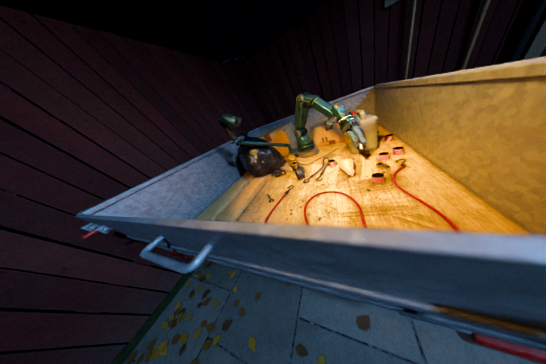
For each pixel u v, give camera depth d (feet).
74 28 2.224
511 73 0.727
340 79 5.475
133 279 2.332
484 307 0.297
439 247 0.167
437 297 0.329
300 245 0.277
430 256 0.177
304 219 1.496
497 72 0.787
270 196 2.172
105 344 2.021
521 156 0.773
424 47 4.371
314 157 2.902
